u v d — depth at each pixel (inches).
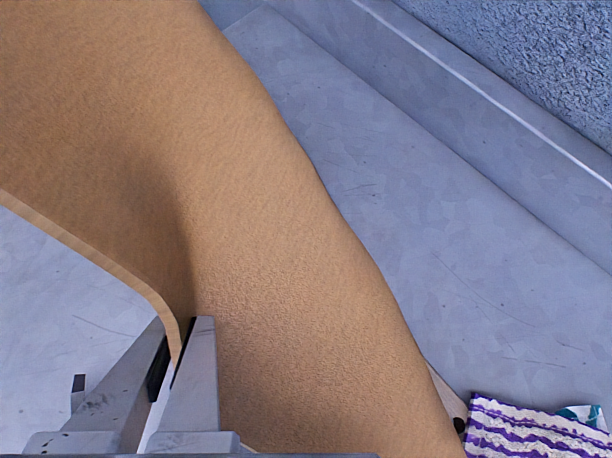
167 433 4.33
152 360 5.44
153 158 6.85
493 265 11.58
